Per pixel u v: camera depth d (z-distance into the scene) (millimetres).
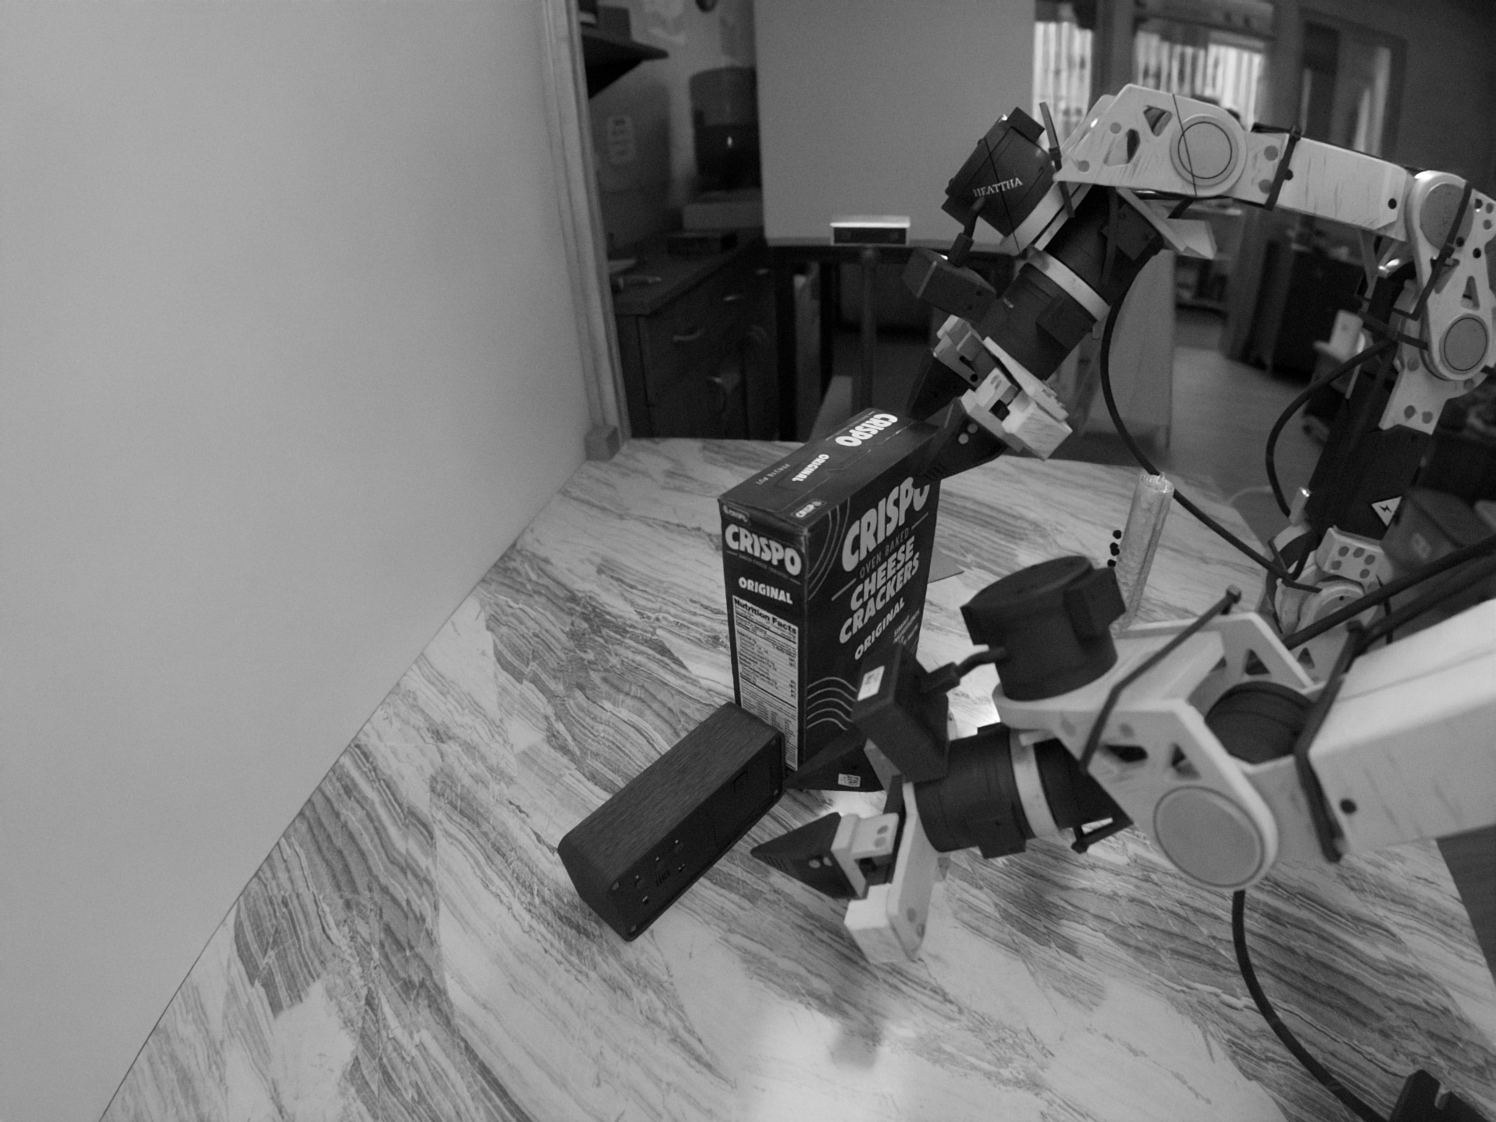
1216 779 183
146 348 291
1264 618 450
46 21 165
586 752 488
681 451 914
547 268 742
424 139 492
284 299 388
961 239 337
